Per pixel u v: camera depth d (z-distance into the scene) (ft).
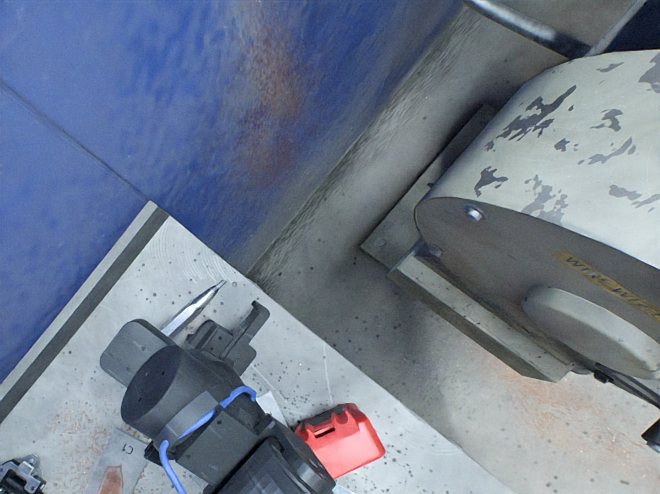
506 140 1.197
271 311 2.074
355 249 4.771
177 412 1.190
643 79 1.046
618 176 0.998
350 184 4.792
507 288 1.536
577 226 1.001
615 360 1.323
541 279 1.309
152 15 1.395
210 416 1.203
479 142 1.294
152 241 2.163
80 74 1.321
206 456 1.217
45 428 2.224
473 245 1.411
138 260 2.172
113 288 2.187
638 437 4.393
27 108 1.277
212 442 1.208
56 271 1.897
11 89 1.191
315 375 2.040
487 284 1.628
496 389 4.557
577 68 1.169
